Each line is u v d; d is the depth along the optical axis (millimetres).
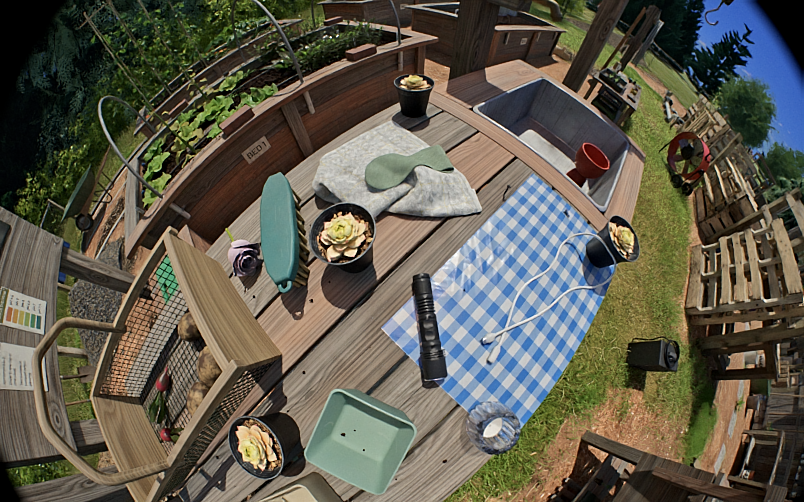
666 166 1700
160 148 922
